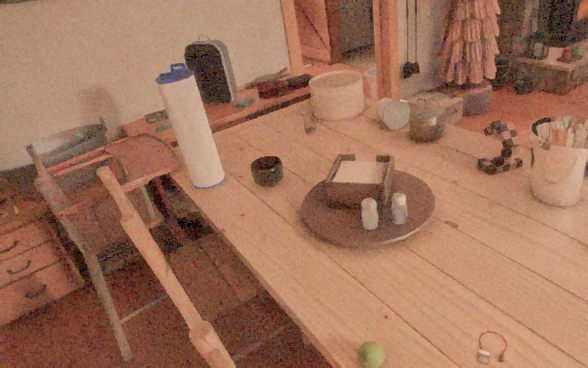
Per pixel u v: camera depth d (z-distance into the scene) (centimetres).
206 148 145.7
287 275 109.2
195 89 136.9
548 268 100.0
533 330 86.3
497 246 108.6
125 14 218.2
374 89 417.0
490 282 98.8
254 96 251.8
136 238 115.5
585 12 412.4
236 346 185.4
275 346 182.7
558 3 377.4
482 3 306.8
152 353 187.8
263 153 172.2
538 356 81.1
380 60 349.2
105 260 233.1
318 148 169.5
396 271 105.5
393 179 135.2
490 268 102.5
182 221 247.9
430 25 354.0
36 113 211.6
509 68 400.0
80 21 206.9
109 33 217.4
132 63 230.5
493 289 96.9
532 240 108.8
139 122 238.2
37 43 199.7
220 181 154.6
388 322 92.7
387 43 335.8
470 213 121.5
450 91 352.0
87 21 208.8
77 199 201.6
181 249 174.4
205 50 229.0
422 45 357.9
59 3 198.4
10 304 201.8
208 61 232.4
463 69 334.6
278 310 199.5
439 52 347.3
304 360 175.0
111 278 234.9
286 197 141.3
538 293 94.2
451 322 90.7
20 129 210.0
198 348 77.4
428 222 115.4
